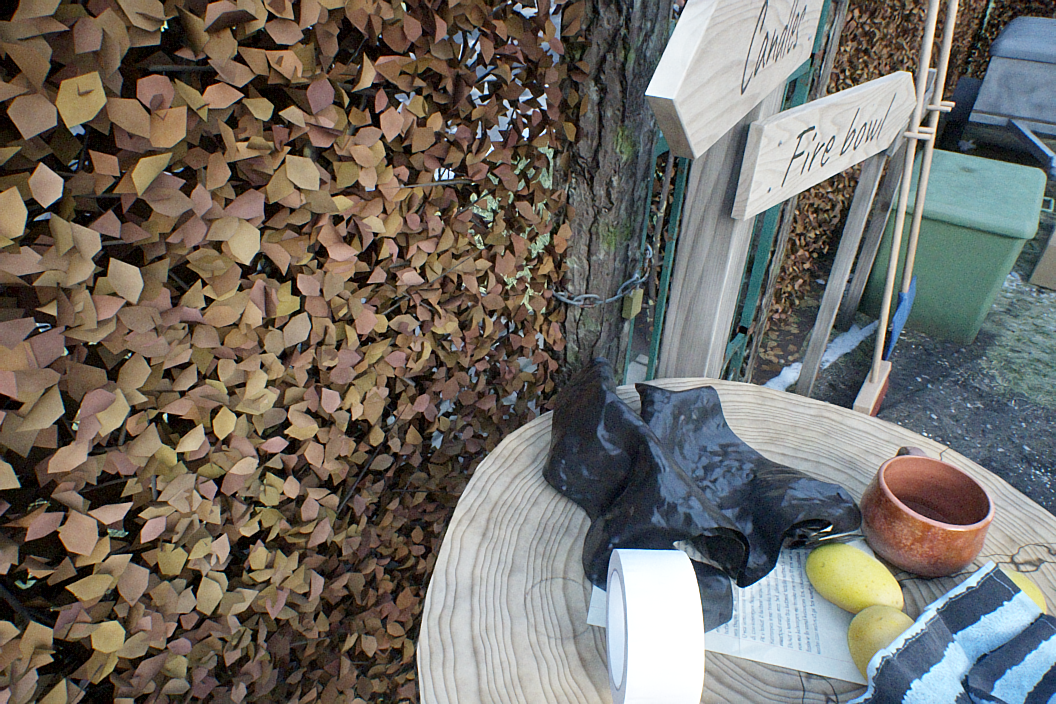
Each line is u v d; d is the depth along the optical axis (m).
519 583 0.584
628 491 0.594
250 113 0.650
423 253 0.919
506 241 1.056
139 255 0.807
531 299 1.175
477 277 1.059
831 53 1.924
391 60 0.719
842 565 0.554
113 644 0.638
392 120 0.768
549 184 4.235
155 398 0.673
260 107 0.591
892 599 0.533
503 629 0.548
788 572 0.601
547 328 1.233
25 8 0.412
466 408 1.146
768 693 0.511
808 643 0.545
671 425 0.710
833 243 3.712
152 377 0.636
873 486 0.611
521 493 0.671
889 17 3.165
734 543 0.564
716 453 0.720
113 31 0.467
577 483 0.644
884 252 2.906
